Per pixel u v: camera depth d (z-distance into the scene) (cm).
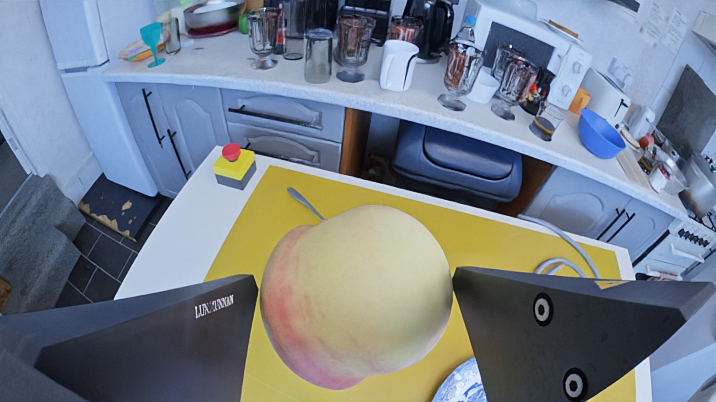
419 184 91.4
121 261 117.8
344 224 10.5
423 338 9.1
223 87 73.4
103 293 103.0
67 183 116.4
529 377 5.3
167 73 72.8
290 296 9.1
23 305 64.0
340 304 8.7
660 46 65.4
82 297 96.9
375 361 8.7
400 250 9.6
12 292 63.9
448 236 56.3
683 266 81.1
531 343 5.6
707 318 49.0
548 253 55.6
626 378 33.2
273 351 38.2
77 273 104.4
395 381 37.1
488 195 87.1
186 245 47.8
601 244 58.8
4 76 51.8
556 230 58.9
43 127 89.4
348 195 60.6
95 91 88.5
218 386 6.0
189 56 81.5
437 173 85.8
